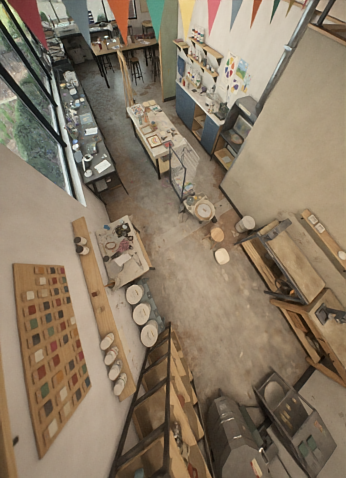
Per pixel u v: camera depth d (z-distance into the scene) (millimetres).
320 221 1546
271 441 1470
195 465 834
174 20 2950
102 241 1766
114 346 1004
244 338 2147
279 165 1726
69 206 1463
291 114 1371
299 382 1919
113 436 718
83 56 5369
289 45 1511
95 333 999
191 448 868
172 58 3571
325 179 1341
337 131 1112
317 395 1660
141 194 3059
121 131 3815
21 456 374
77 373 704
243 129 2660
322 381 1756
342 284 1577
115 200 2968
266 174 1955
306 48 1051
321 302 1673
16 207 809
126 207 2918
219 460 1171
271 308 2331
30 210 912
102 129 3814
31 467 381
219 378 1940
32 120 3344
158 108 3068
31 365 523
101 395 788
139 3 4969
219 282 2454
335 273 1609
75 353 752
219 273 2513
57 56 3523
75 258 1179
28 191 964
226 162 3228
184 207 2726
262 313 2296
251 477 1077
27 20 394
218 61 2523
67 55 4814
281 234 1941
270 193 2028
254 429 1329
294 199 1730
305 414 1484
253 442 1222
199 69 3099
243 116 2530
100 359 924
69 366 675
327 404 1521
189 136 3875
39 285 732
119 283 1574
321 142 1247
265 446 1509
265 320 2257
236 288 2429
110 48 3992
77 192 1976
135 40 4325
